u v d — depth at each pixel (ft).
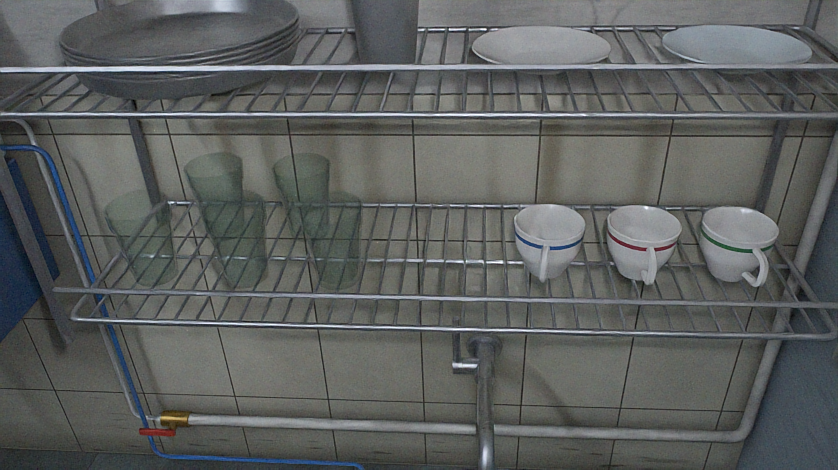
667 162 2.639
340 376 3.387
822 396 2.706
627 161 2.648
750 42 2.050
